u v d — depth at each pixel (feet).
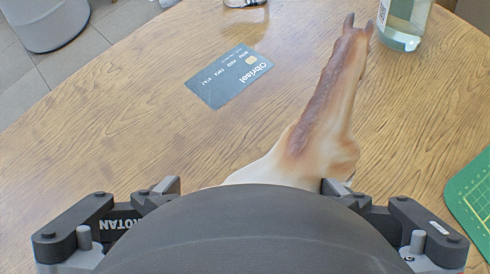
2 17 7.256
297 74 1.247
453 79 1.177
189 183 1.061
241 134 1.136
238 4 1.480
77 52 5.993
